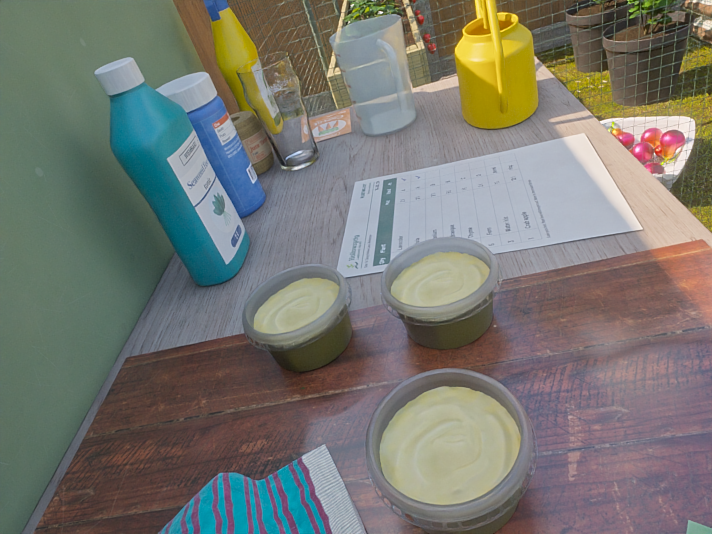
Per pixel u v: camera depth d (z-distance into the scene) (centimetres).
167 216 52.9
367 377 40.7
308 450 36.8
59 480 41.7
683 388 32.5
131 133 48.0
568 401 34.0
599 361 35.8
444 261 43.2
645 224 46.0
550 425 33.0
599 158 56.3
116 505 37.9
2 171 43.8
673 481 28.4
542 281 43.7
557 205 51.7
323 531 31.0
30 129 47.9
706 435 29.9
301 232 62.7
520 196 55.0
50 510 39.3
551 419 33.3
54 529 37.8
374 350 42.8
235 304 54.4
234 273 58.5
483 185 59.0
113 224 56.7
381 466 29.8
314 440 37.3
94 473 41.0
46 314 45.0
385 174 68.7
